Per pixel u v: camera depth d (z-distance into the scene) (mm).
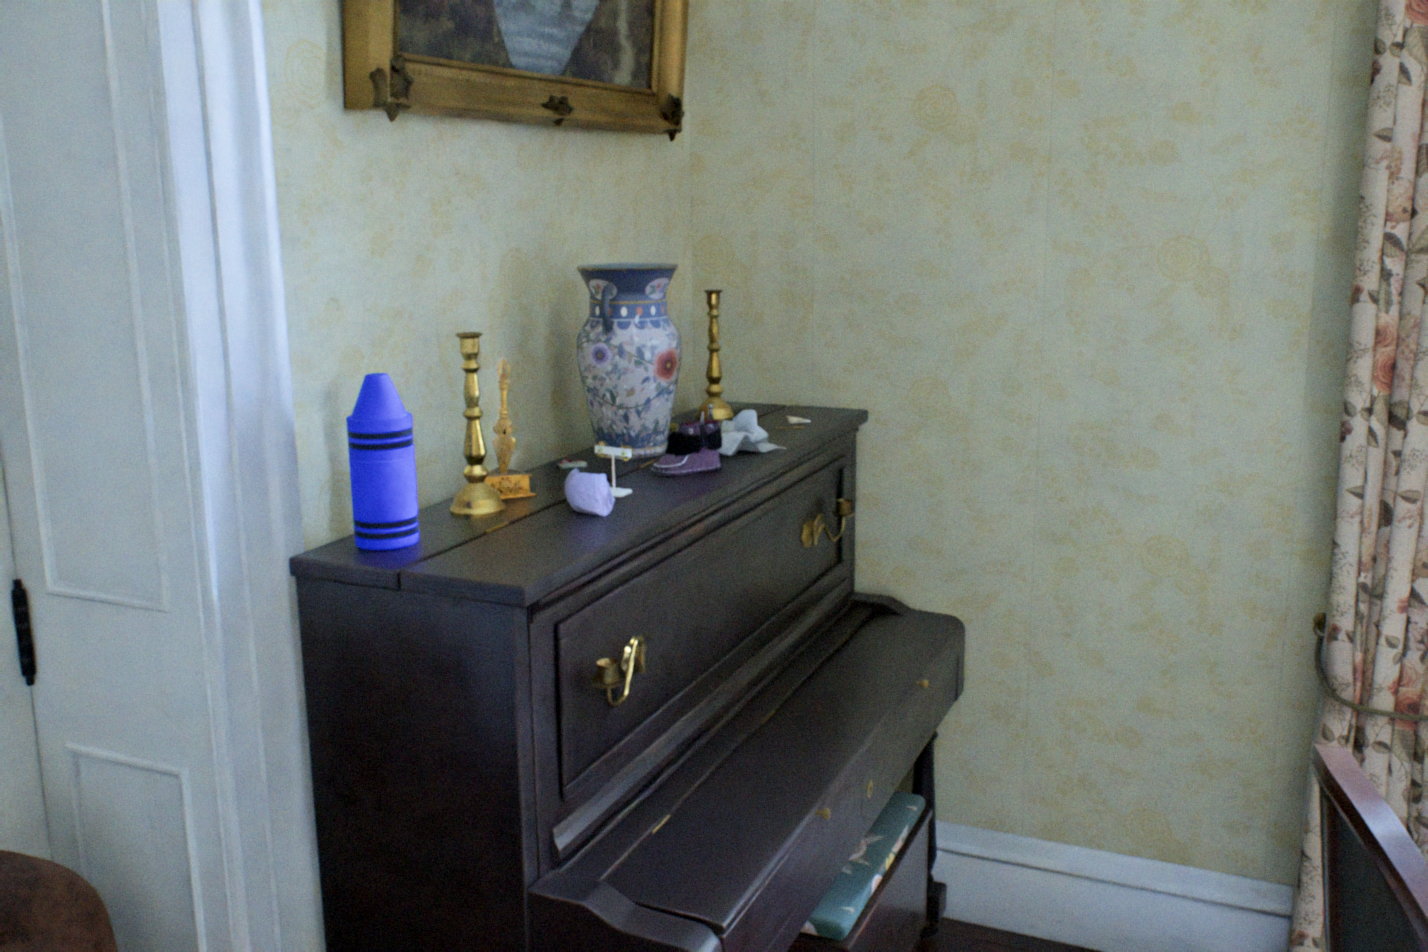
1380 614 2527
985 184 2831
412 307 2162
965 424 2952
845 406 3060
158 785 1882
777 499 2526
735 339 3141
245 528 1818
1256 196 2620
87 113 1688
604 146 2715
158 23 1622
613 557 1883
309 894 1982
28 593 1916
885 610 2987
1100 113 2708
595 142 2679
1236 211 2640
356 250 2023
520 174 2431
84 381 1785
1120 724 2941
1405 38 2318
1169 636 2859
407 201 2130
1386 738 2568
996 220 2836
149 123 1649
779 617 2586
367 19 1923
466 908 1821
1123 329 2773
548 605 1754
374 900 1890
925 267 2920
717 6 2998
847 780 2204
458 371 2296
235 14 1718
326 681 1846
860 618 2928
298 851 1963
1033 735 3029
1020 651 3003
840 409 2988
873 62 2878
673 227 3043
